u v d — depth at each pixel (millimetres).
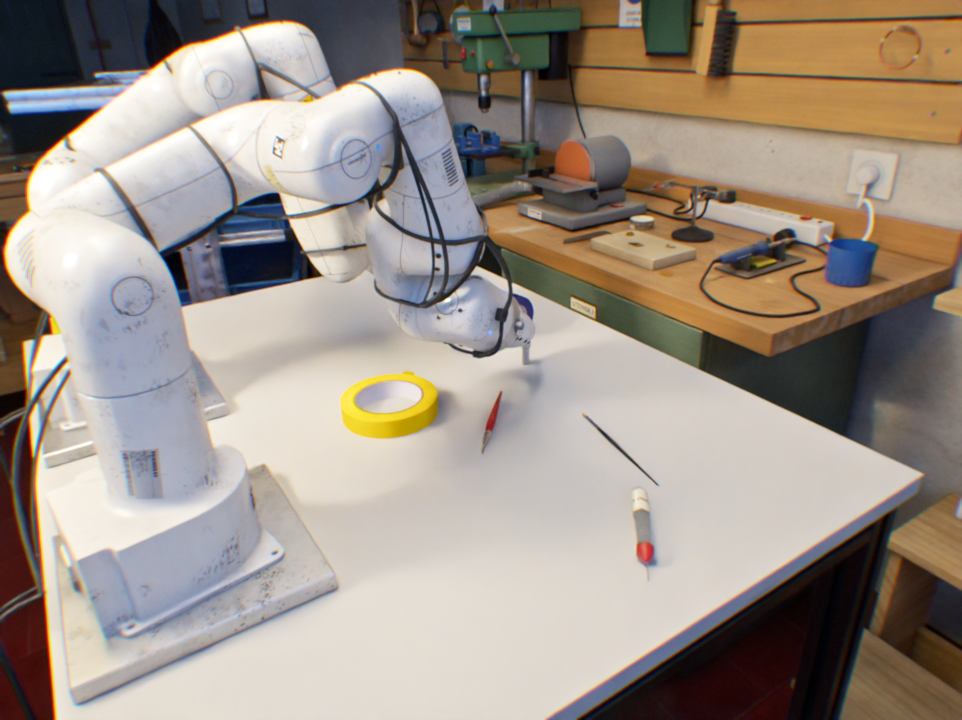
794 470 688
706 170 1611
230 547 544
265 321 1093
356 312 1114
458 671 488
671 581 559
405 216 648
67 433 771
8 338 2633
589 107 1893
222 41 738
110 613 501
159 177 576
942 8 1107
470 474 702
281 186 584
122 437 489
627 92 1732
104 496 534
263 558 569
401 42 2706
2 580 1800
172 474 513
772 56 1376
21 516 548
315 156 535
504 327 762
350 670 492
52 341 818
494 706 462
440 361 940
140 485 507
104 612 497
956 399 1264
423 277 758
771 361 1214
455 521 636
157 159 576
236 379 913
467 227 664
